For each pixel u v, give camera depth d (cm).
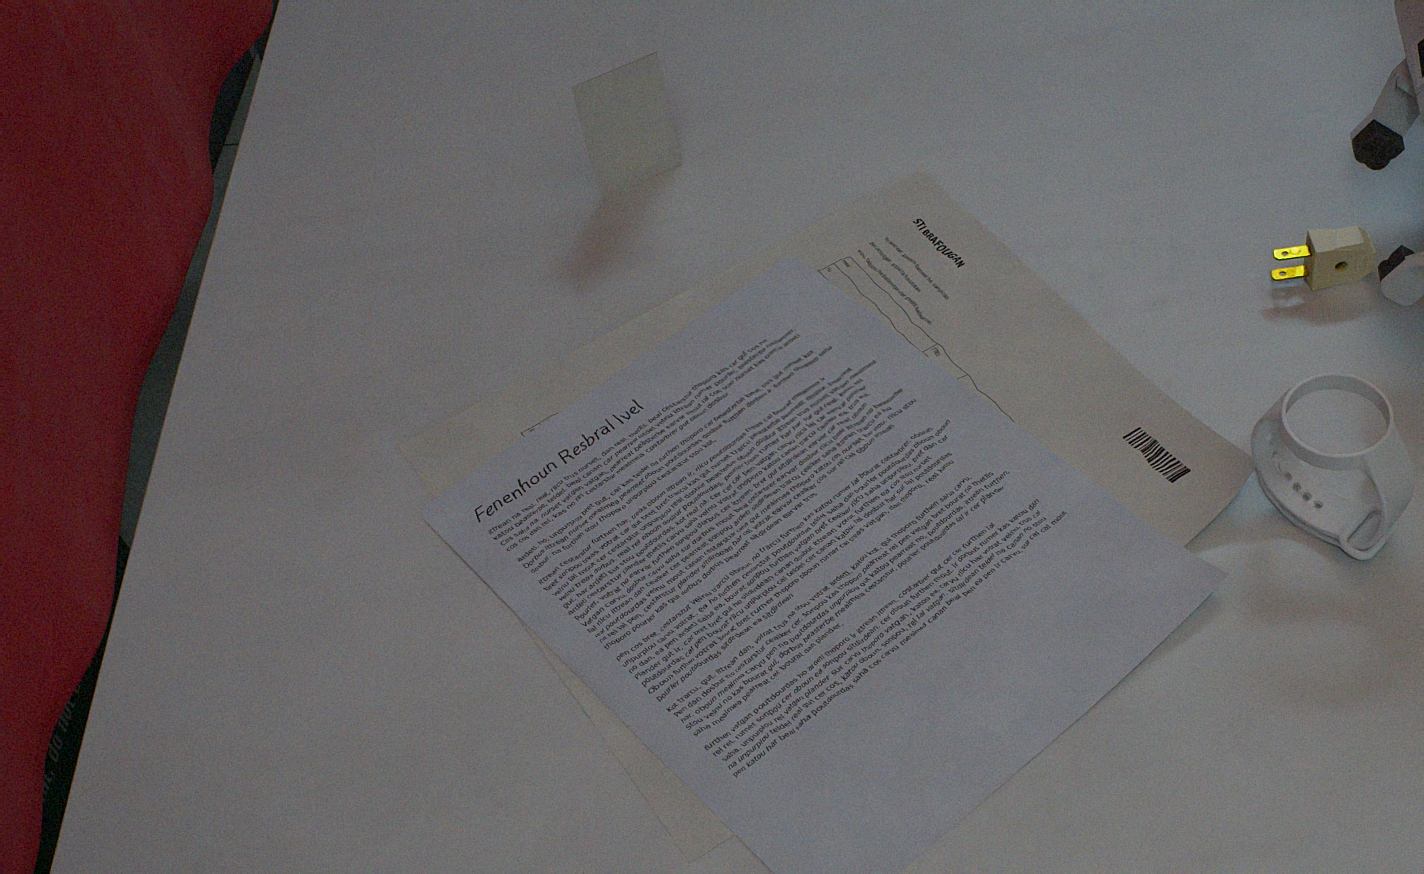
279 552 83.3
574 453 85.4
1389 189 92.0
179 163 93.1
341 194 96.6
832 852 73.1
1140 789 73.9
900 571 80.4
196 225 95.0
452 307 91.3
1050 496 82.3
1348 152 93.6
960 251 91.2
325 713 78.3
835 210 93.5
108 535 83.3
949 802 74.0
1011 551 80.7
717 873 72.9
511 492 84.3
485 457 85.6
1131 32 99.9
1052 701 76.4
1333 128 94.7
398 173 97.2
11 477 74.4
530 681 78.6
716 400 86.6
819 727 76.3
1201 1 101.0
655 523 82.8
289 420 87.8
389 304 91.8
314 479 85.6
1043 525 81.4
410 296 92.0
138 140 89.0
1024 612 78.8
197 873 74.2
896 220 92.7
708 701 77.3
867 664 77.9
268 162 98.4
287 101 101.2
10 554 74.2
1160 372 86.1
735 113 98.1
